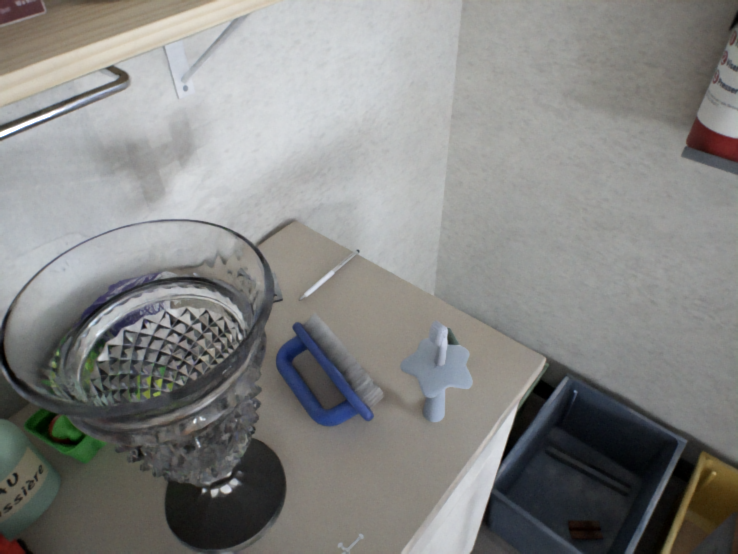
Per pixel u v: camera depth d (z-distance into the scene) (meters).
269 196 0.881
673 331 1.174
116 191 0.663
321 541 0.558
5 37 0.373
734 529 0.418
